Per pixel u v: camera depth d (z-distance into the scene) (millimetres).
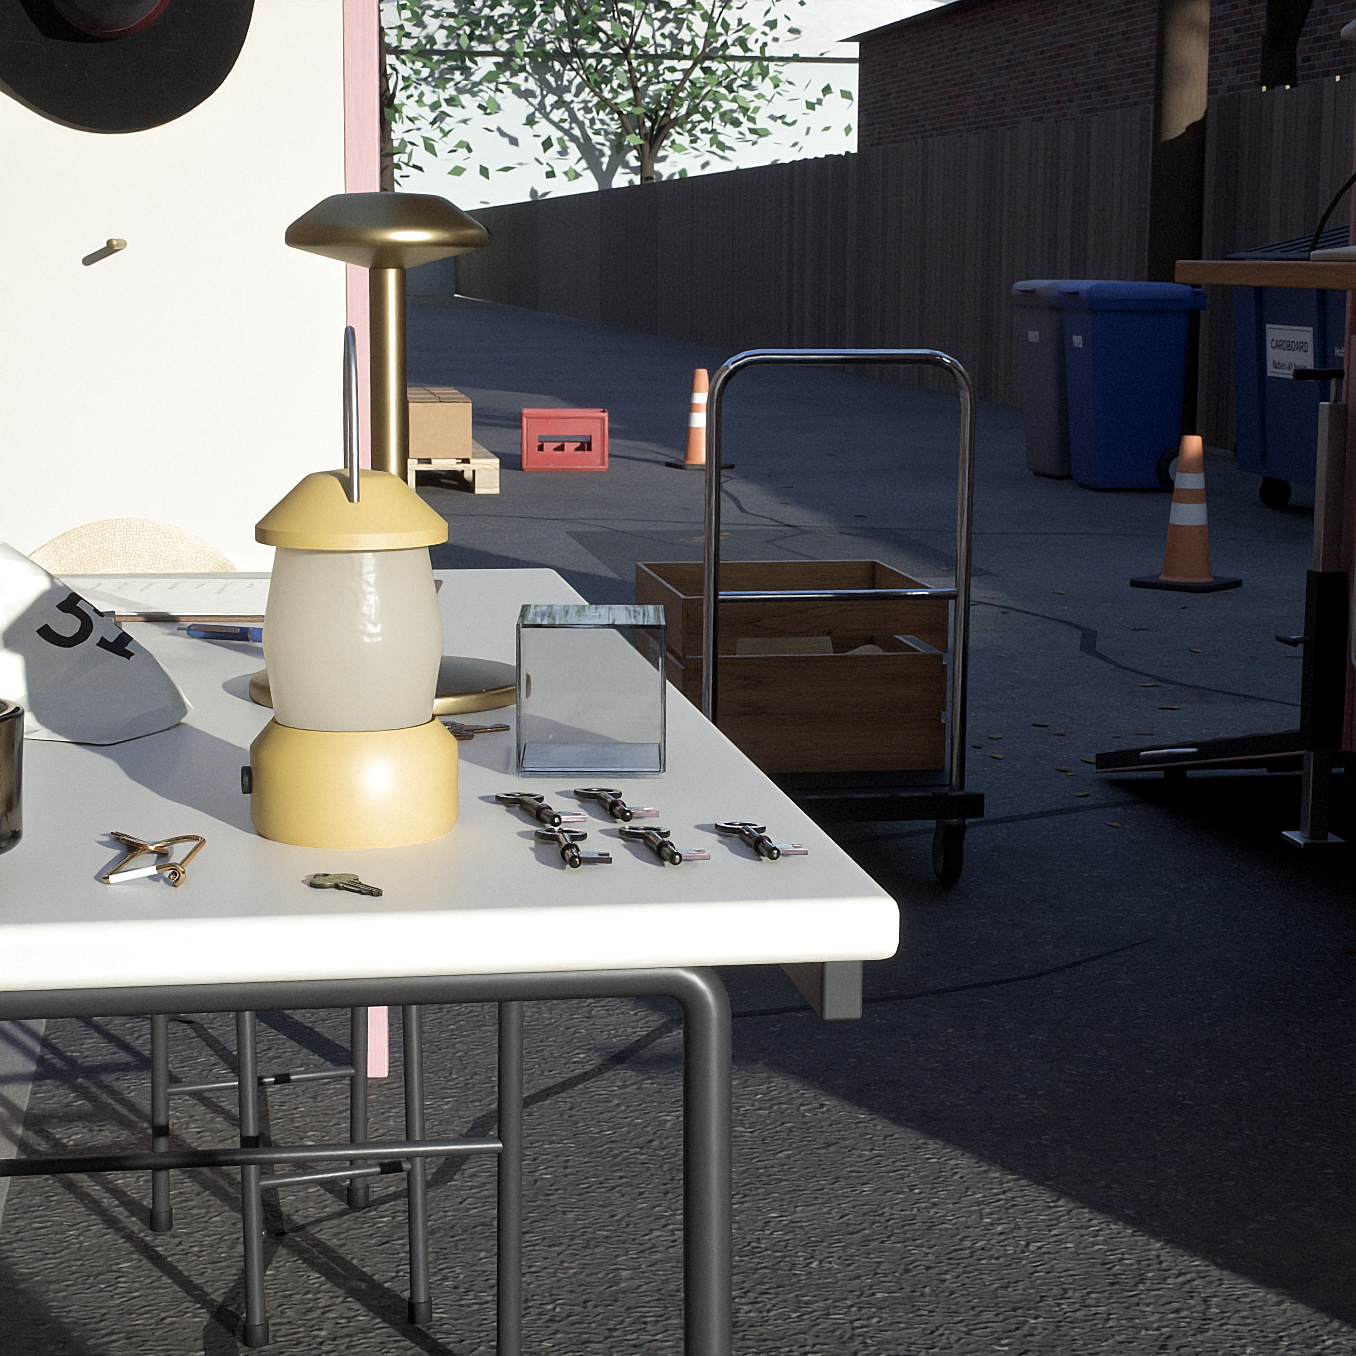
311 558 1206
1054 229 16421
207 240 3153
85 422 3183
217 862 1185
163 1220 2790
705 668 4175
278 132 3136
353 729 1214
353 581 1203
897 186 20207
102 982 1080
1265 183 13094
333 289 3166
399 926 1095
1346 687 3881
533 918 1104
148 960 1080
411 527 1206
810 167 23170
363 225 1535
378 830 1212
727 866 1184
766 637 4345
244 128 3134
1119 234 15240
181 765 1406
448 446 11265
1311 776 3903
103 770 1391
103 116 3110
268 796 1223
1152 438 11488
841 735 4390
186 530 3202
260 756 1226
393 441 1600
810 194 23190
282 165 3142
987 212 17849
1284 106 12843
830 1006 1151
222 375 3178
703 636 4172
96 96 3103
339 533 1193
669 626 4442
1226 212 13608
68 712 1513
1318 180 12464
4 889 1133
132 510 3201
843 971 1149
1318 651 3868
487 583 2181
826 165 22558
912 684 4396
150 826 1258
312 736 1213
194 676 1698
